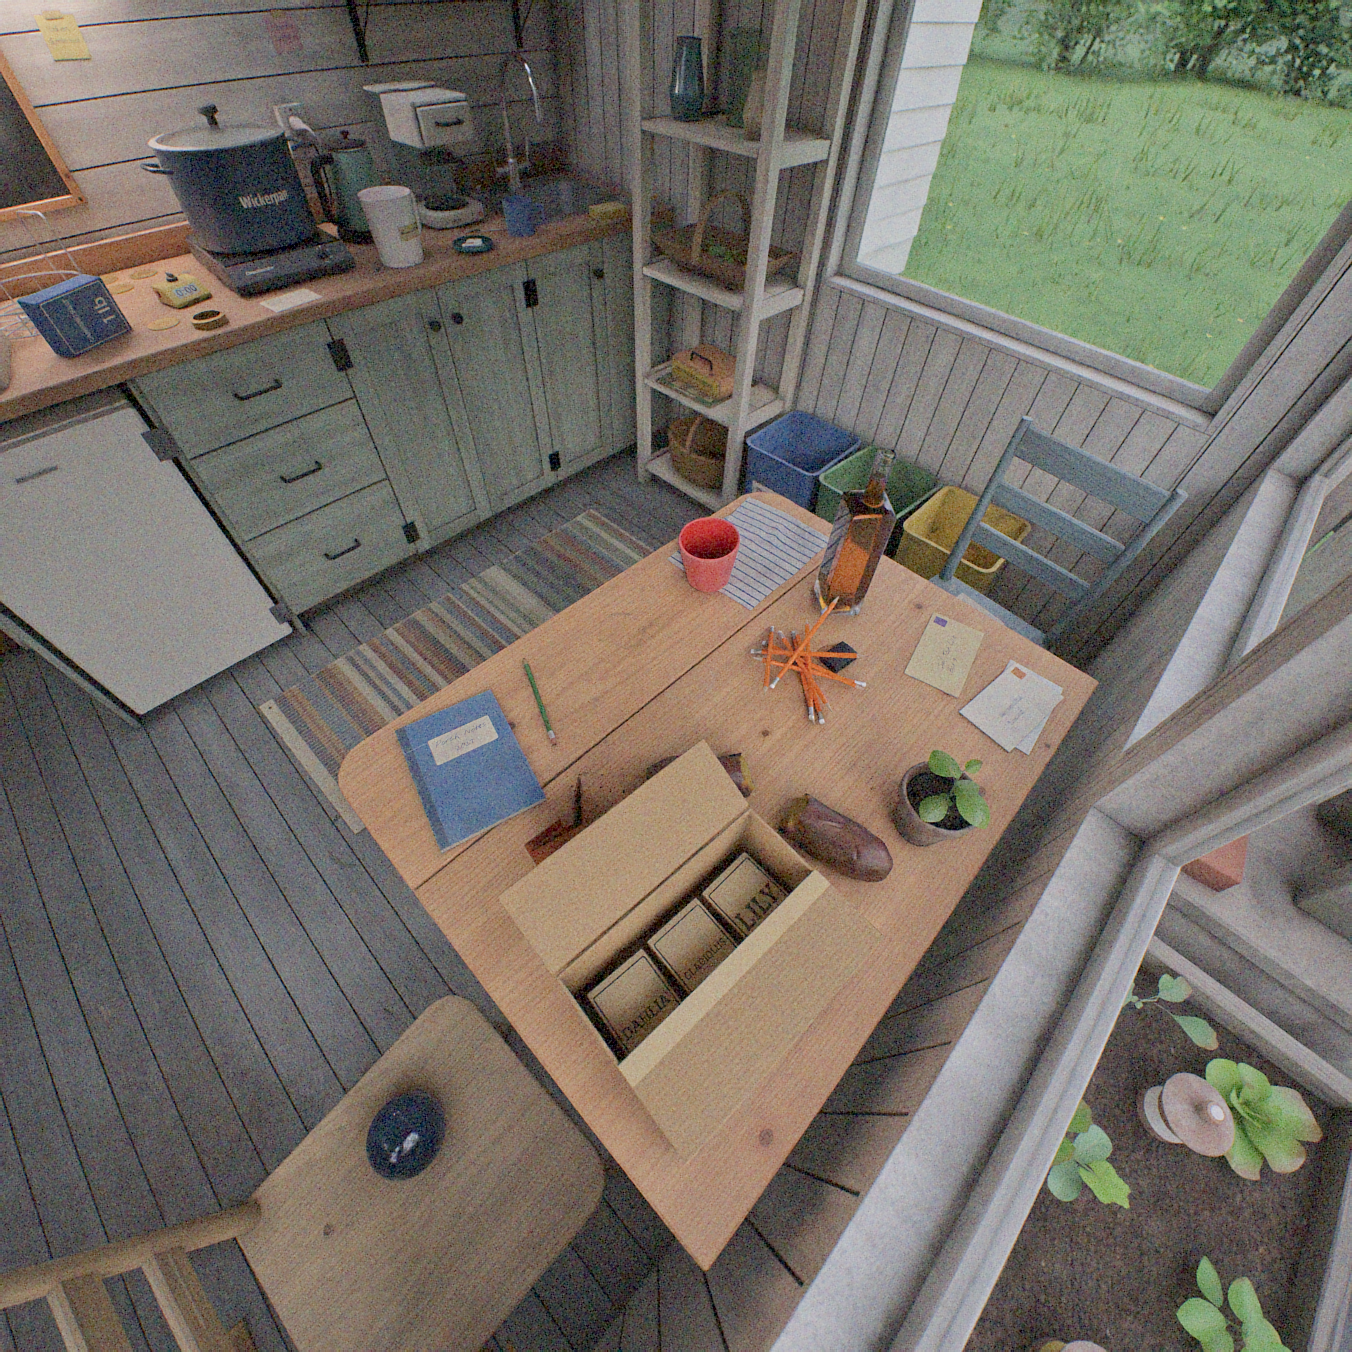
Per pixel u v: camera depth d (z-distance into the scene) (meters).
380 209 1.424
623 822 0.614
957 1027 0.591
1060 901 0.646
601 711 0.896
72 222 1.396
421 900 0.718
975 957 0.709
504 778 0.812
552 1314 1.002
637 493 2.450
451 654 1.891
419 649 1.898
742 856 0.711
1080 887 0.656
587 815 0.793
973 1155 0.506
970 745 0.883
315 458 1.606
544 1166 0.791
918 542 1.680
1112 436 1.466
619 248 1.909
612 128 1.967
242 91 1.478
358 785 0.807
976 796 0.680
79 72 1.263
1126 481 1.149
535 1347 0.975
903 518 1.777
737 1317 0.532
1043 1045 0.559
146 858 1.458
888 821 0.804
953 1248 0.452
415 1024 0.888
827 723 0.898
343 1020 1.266
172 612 1.571
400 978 1.323
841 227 1.668
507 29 1.812
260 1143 1.128
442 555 2.179
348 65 1.597
